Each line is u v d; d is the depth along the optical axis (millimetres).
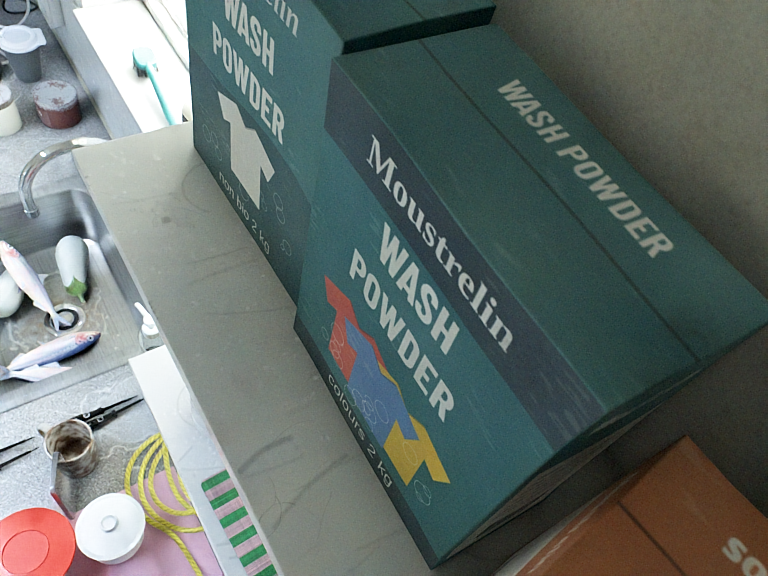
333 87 301
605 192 273
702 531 239
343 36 303
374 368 372
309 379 461
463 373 287
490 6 340
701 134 327
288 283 489
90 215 1636
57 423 1164
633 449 450
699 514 243
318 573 391
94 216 1625
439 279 278
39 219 1591
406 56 303
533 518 433
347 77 287
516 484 278
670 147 344
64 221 1635
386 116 276
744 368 354
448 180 262
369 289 343
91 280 1642
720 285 255
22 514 1081
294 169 404
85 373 1321
